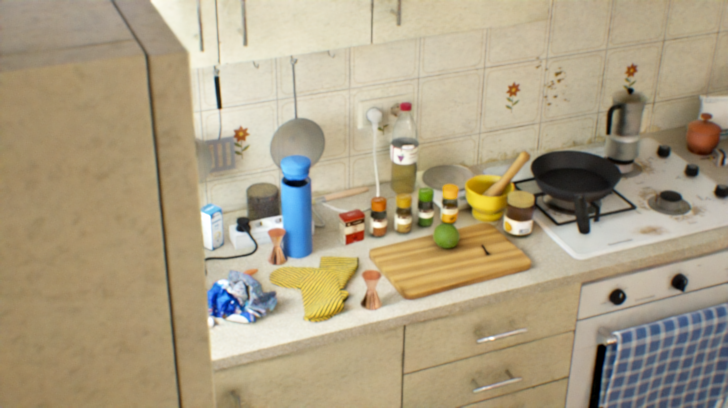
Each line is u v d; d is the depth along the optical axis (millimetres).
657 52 3150
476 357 2590
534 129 3100
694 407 2915
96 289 475
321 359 2395
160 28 465
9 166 433
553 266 2610
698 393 2892
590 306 2670
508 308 2555
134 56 432
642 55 3132
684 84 3252
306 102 2757
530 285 2540
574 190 2824
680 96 3268
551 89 3056
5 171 433
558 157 2932
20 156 432
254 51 2269
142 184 460
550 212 2822
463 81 2922
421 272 2544
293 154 2815
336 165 2885
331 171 2887
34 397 489
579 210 2646
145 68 436
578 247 2670
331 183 2906
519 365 2664
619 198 2895
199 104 2639
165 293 491
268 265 2592
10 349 472
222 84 2639
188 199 475
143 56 433
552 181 2866
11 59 426
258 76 2668
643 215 2816
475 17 2450
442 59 2861
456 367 2578
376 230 2693
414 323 2456
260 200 2712
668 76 3211
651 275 2706
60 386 492
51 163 439
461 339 2541
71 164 443
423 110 2914
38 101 425
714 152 3094
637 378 2757
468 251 2630
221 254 2632
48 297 468
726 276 2826
